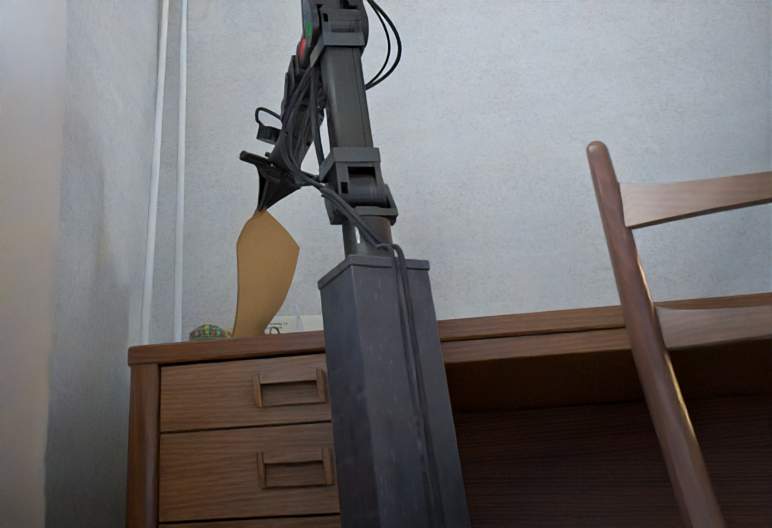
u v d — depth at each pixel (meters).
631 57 2.010
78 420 1.402
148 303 1.724
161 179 2.078
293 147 1.487
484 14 2.155
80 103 1.630
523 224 1.844
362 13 1.260
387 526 0.837
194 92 2.197
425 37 2.152
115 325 1.647
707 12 2.036
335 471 1.037
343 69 1.201
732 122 1.877
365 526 0.865
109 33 1.881
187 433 1.094
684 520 0.718
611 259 0.838
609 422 1.497
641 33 2.039
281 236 1.593
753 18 2.004
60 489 1.295
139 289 1.832
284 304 1.851
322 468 1.042
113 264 1.687
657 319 0.799
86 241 1.556
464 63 2.089
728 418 1.465
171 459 1.081
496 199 1.886
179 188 2.009
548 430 1.508
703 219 1.776
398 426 0.895
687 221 1.780
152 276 1.770
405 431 0.894
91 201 1.613
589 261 1.775
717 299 1.051
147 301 1.727
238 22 2.293
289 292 1.863
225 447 1.076
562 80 2.013
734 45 1.976
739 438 1.446
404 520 0.844
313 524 1.011
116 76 1.887
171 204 2.035
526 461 1.489
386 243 1.036
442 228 1.874
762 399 1.470
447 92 2.055
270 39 2.242
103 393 1.532
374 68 2.131
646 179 1.845
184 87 2.176
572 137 1.930
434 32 2.155
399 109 2.055
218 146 2.097
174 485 1.064
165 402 1.121
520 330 1.076
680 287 1.713
